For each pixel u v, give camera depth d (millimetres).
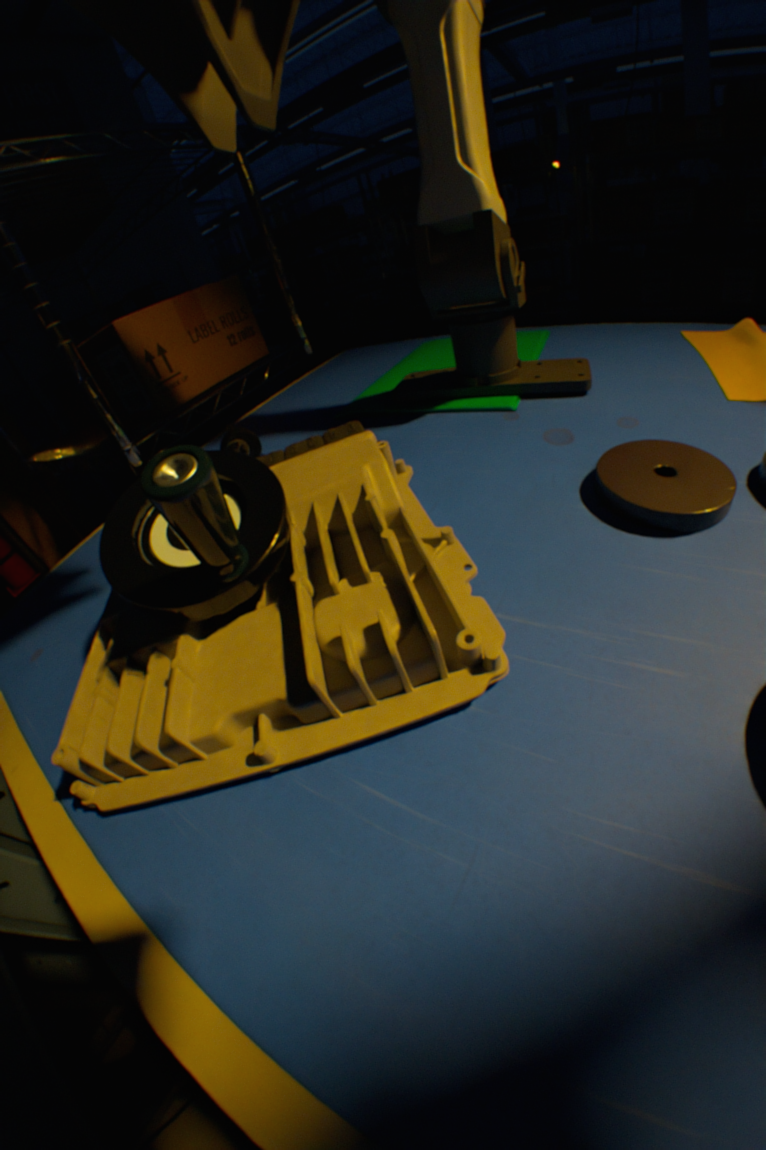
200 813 137
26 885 191
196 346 580
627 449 219
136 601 157
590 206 1550
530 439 281
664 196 1373
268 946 98
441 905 98
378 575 173
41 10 1193
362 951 93
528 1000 74
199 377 598
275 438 426
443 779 128
